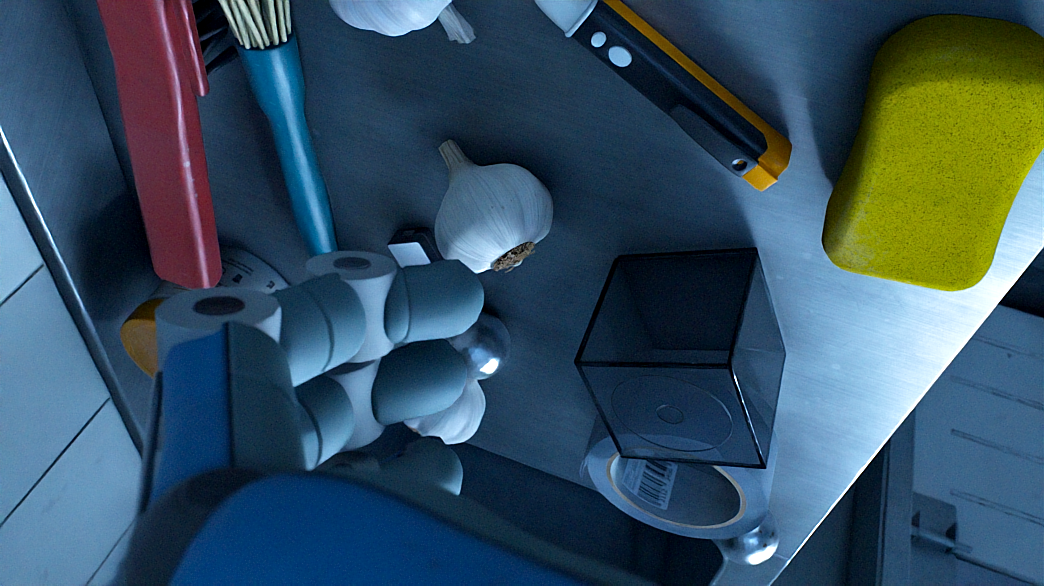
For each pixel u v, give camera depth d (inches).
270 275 22.45
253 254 22.48
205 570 4.38
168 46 15.74
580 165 16.48
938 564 43.52
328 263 8.90
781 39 13.33
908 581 40.66
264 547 4.31
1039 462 48.48
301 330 7.81
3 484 21.78
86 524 25.98
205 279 19.82
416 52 15.93
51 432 22.96
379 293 8.71
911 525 43.78
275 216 20.99
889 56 11.95
